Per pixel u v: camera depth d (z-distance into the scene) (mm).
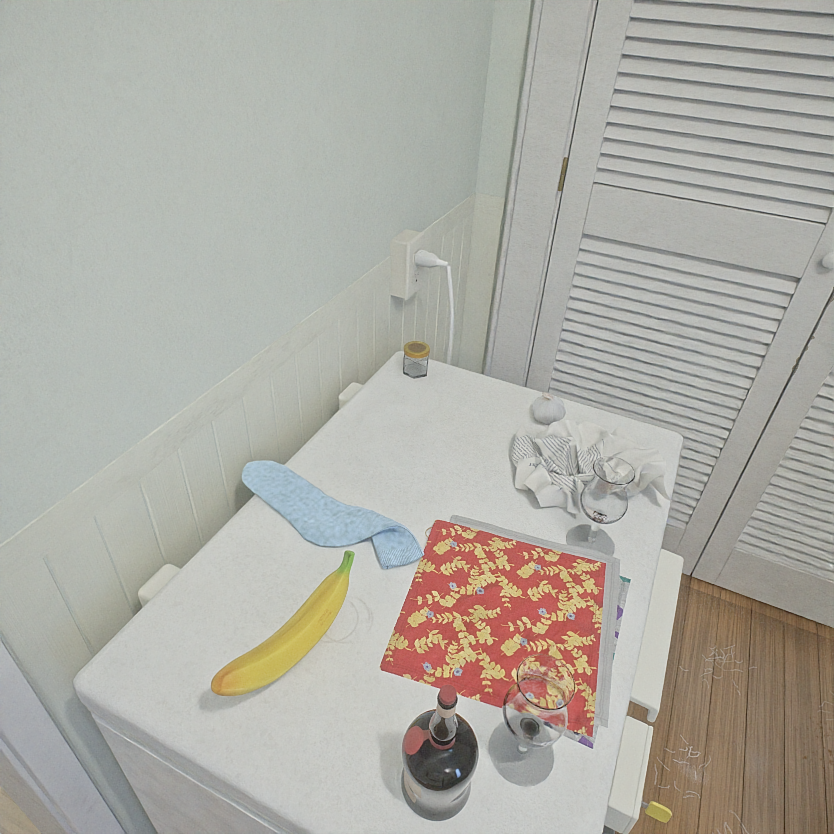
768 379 1382
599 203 1337
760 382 1394
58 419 583
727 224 1251
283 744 563
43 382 557
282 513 778
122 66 534
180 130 612
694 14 1103
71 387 586
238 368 814
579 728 584
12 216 487
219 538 750
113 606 729
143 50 548
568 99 1237
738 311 1349
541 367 1624
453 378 1051
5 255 491
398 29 924
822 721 1471
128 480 688
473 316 1628
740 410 1451
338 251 959
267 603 680
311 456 876
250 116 695
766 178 1183
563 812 529
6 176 474
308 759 553
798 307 1276
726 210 1238
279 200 788
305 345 948
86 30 496
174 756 573
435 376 1053
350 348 1092
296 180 807
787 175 1171
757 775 1366
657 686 641
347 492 823
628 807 542
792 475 1490
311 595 651
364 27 843
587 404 1634
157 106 579
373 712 590
